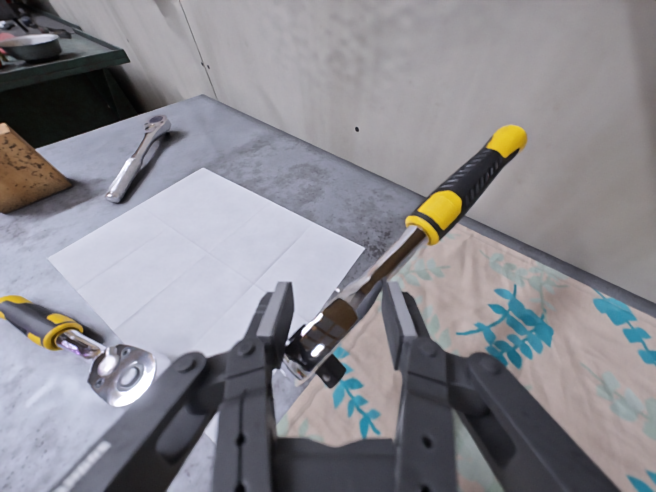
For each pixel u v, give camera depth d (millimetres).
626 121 169
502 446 73
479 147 242
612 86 163
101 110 838
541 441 58
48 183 318
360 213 302
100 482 52
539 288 233
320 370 115
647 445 160
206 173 356
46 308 224
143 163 374
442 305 223
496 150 136
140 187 337
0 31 733
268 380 89
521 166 228
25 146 288
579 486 51
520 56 183
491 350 198
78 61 506
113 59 544
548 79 181
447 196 128
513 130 139
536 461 56
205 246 269
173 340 205
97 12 661
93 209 309
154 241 274
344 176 350
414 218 129
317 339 106
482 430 77
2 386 184
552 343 201
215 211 305
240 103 477
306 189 332
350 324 109
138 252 264
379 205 311
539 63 179
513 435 62
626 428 166
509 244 269
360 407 174
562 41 165
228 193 327
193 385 73
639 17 141
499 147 137
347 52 270
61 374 189
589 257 239
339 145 370
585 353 196
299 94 358
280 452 58
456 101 230
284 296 109
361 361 193
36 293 234
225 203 314
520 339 203
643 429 165
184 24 436
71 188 336
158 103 803
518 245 268
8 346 203
